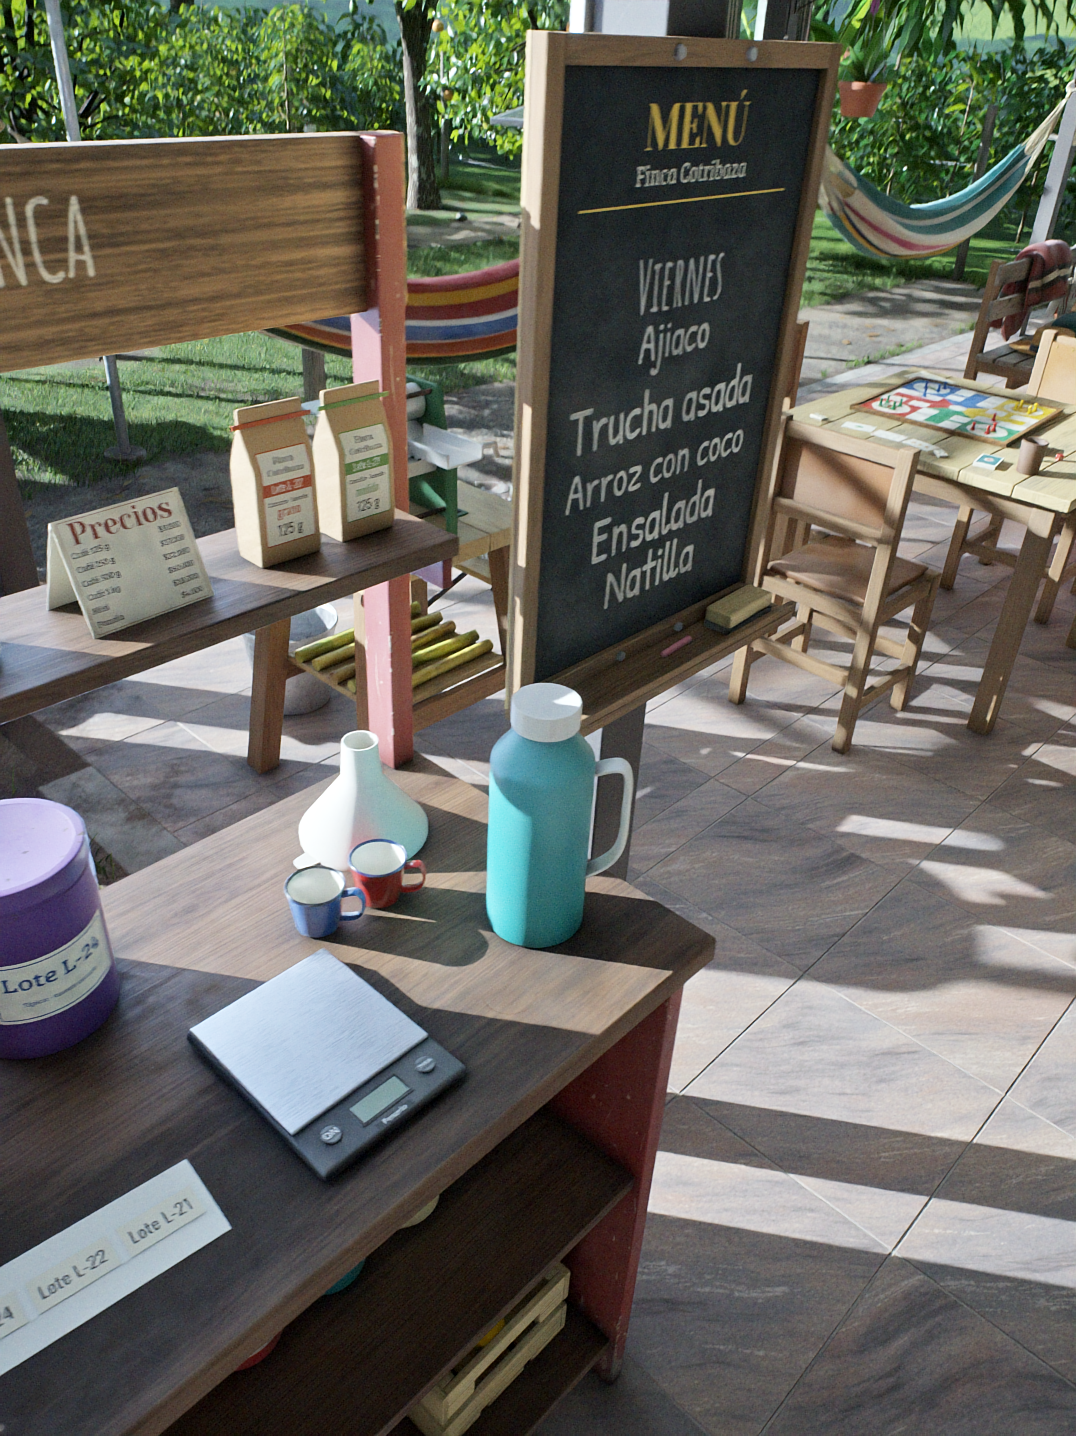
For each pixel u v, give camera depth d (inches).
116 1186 35.34
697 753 121.34
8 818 38.85
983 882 104.95
